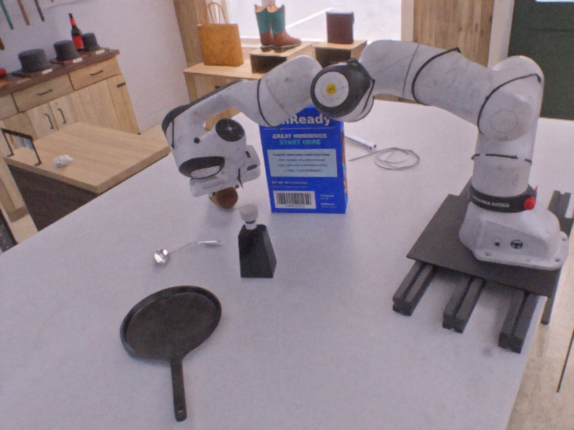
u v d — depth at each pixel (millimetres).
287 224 1335
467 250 1085
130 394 913
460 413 806
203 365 952
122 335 1023
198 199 1507
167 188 1591
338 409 837
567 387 1821
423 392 847
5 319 1132
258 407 858
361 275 1124
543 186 1353
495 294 1025
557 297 2207
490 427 780
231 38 3892
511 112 836
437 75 932
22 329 1097
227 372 931
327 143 1244
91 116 3618
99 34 3955
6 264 1323
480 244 1062
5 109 3107
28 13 3468
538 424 1712
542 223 1007
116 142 1974
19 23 3433
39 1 3494
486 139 1000
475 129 1707
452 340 936
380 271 1128
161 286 1170
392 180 1473
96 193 1687
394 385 865
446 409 815
